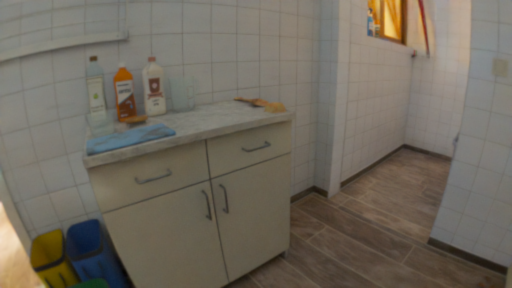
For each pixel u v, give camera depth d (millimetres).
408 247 1348
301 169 1862
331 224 1621
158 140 651
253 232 1054
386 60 2176
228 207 923
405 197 1919
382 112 2344
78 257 636
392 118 2569
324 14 1581
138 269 687
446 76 2436
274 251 1197
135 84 924
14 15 439
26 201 620
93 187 550
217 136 820
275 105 987
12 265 733
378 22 1972
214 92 1217
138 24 857
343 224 1617
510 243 935
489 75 934
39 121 641
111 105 867
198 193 815
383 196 1952
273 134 1000
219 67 1198
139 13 843
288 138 1067
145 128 725
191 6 999
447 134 2572
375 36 2015
